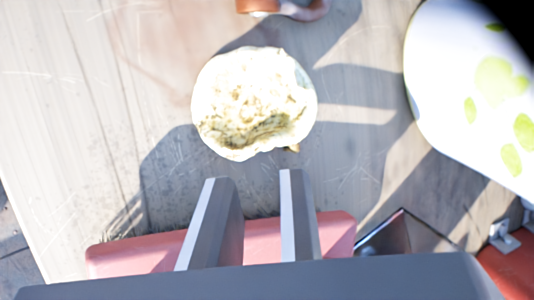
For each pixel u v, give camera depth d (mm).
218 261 91
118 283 73
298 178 108
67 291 76
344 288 56
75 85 166
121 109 178
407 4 162
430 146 228
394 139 220
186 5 153
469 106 148
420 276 53
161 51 165
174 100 182
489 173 174
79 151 186
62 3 139
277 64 148
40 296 78
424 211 261
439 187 251
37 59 153
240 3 145
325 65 184
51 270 218
